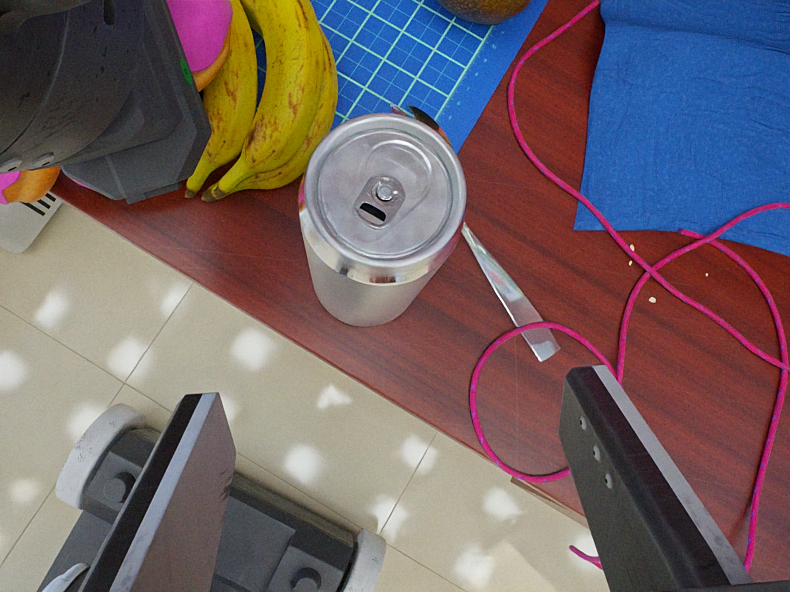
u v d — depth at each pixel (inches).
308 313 14.03
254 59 12.66
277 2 12.54
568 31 16.04
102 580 3.18
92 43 5.02
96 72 5.28
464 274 14.56
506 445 13.93
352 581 38.97
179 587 3.77
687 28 16.15
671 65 15.40
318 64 12.55
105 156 8.48
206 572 4.29
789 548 14.13
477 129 15.27
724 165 15.71
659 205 15.34
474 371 14.06
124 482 36.77
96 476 37.98
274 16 12.54
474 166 15.08
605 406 4.32
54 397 46.43
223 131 12.72
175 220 14.12
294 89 12.32
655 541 3.26
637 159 15.51
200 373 47.82
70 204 14.01
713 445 14.40
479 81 15.40
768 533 14.15
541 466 13.92
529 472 13.87
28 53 4.17
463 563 47.17
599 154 15.42
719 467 14.32
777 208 15.65
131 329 47.91
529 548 47.85
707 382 14.67
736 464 14.37
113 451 38.41
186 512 3.99
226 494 4.91
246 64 12.50
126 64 5.82
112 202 14.05
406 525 47.27
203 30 10.69
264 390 48.06
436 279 14.47
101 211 13.99
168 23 8.51
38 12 3.84
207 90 12.68
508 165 15.18
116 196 8.68
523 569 47.52
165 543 3.61
